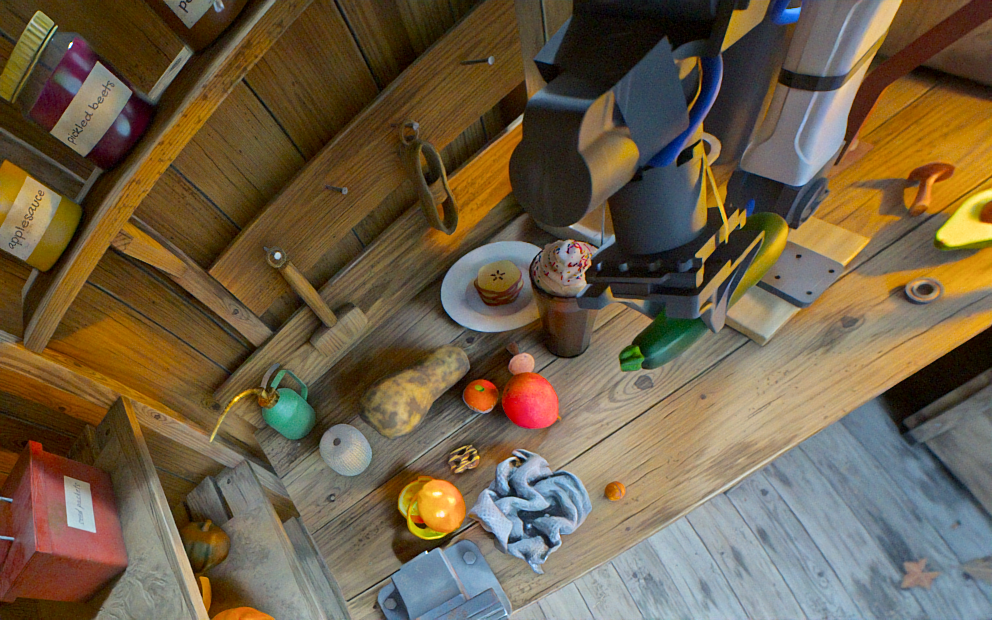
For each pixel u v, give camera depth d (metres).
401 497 0.536
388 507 0.571
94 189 0.273
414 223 0.394
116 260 0.442
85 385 0.527
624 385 0.315
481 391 0.427
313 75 0.249
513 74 0.196
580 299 0.177
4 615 0.748
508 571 0.443
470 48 0.180
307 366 0.629
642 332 0.174
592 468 0.358
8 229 0.250
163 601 0.454
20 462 0.478
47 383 0.502
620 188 0.105
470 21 0.156
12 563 0.461
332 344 0.536
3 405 0.604
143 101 0.193
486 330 0.429
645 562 0.763
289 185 0.338
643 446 0.308
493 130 0.295
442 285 0.467
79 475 0.509
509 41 0.166
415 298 0.518
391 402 0.479
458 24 0.161
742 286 0.115
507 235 0.390
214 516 0.835
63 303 0.306
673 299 0.119
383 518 0.577
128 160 0.227
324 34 0.206
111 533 0.506
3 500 0.477
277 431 0.730
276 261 0.436
